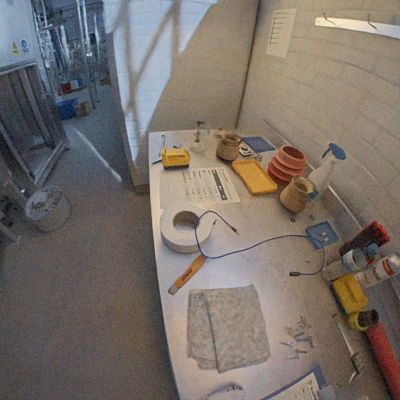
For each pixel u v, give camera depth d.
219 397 0.225
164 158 0.673
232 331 0.312
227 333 0.309
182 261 0.455
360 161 0.452
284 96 0.776
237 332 0.310
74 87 5.410
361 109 0.394
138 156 1.442
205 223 0.481
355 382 0.188
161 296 0.387
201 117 1.289
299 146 0.762
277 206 0.612
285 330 0.329
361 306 0.287
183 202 0.529
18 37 0.788
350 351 0.253
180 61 0.924
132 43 0.765
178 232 0.458
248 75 1.050
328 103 0.529
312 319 0.341
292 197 0.557
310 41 0.482
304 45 0.522
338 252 0.480
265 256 0.474
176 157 0.683
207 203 0.601
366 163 0.428
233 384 0.247
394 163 0.320
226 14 0.705
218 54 0.922
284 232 0.534
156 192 0.623
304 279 0.422
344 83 0.423
